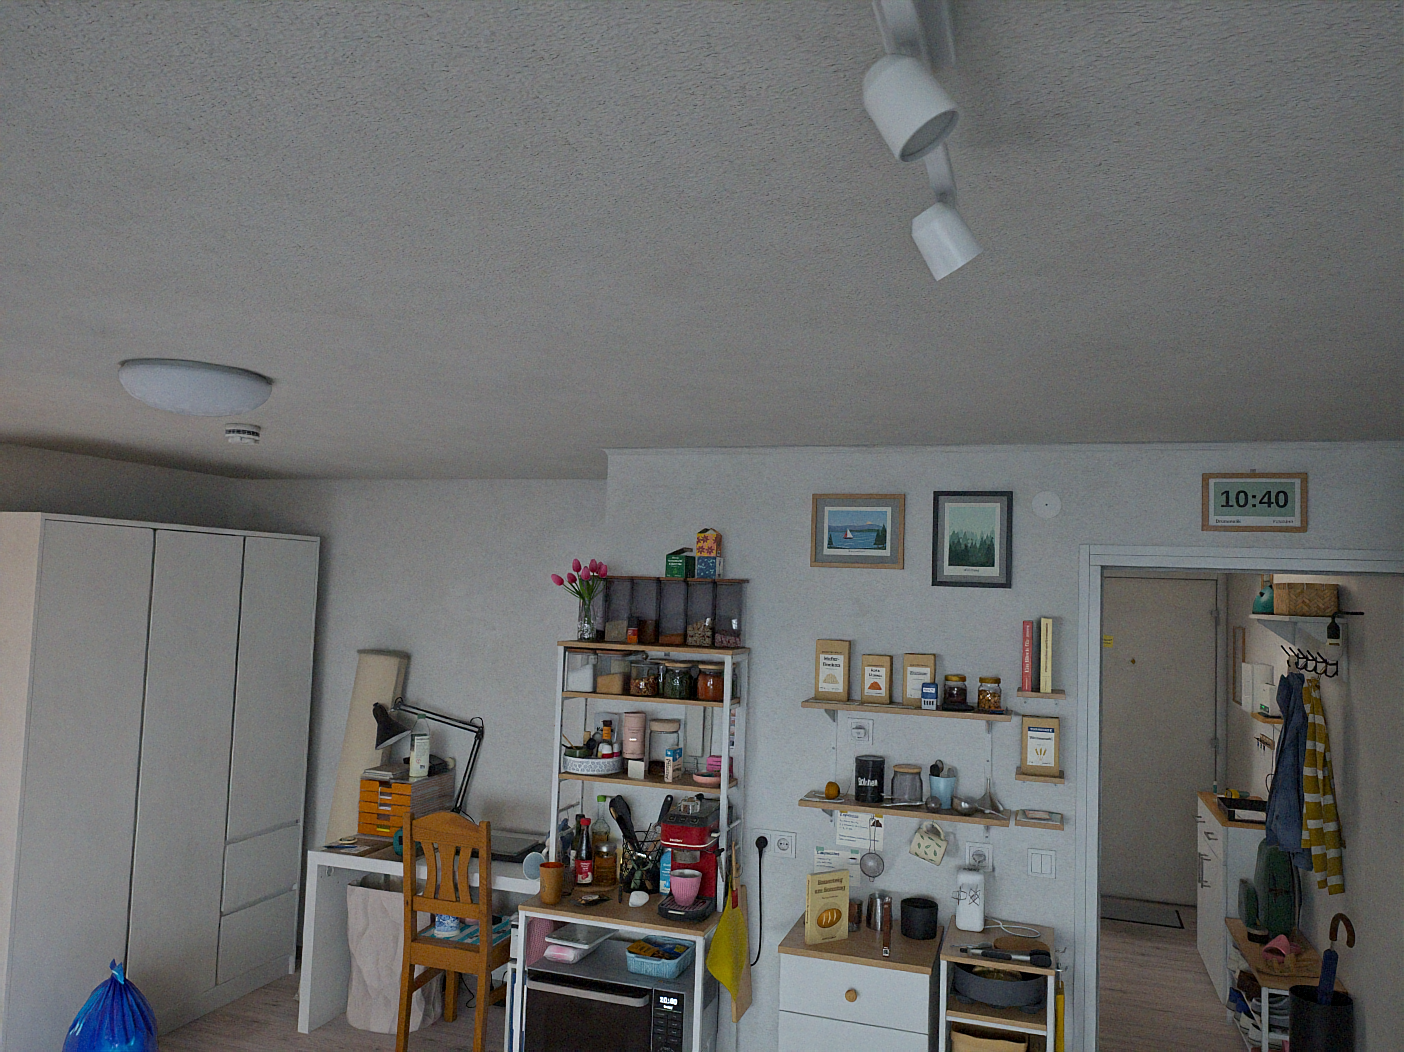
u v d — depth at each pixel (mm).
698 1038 2943
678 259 1520
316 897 4226
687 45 920
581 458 3944
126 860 3927
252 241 1505
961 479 3235
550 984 3059
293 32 922
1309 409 2486
